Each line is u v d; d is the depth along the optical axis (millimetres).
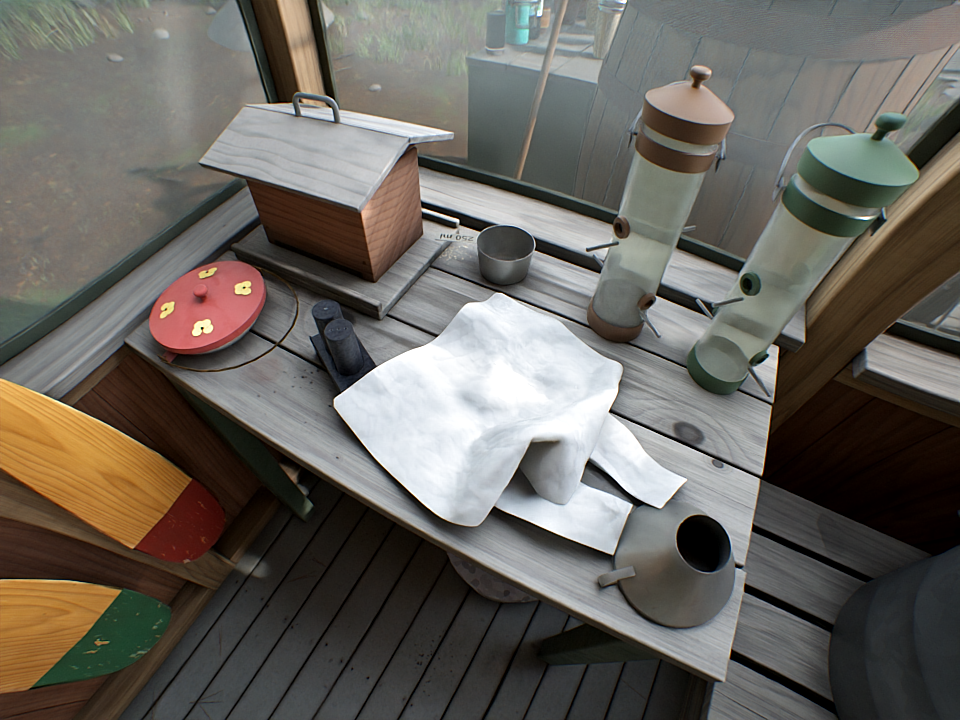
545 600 414
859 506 872
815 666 614
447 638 1039
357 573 1129
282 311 615
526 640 1037
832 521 751
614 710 938
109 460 584
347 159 491
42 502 586
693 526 441
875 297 506
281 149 518
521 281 653
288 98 744
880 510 849
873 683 524
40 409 474
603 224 710
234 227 707
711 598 374
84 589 622
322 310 489
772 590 682
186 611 1006
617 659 549
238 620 1041
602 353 576
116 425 723
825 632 641
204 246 678
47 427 486
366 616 1065
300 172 498
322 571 1128
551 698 956
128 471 623
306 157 505
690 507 436
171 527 751
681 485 468
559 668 996
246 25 637
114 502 617
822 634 640
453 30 590
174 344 527
